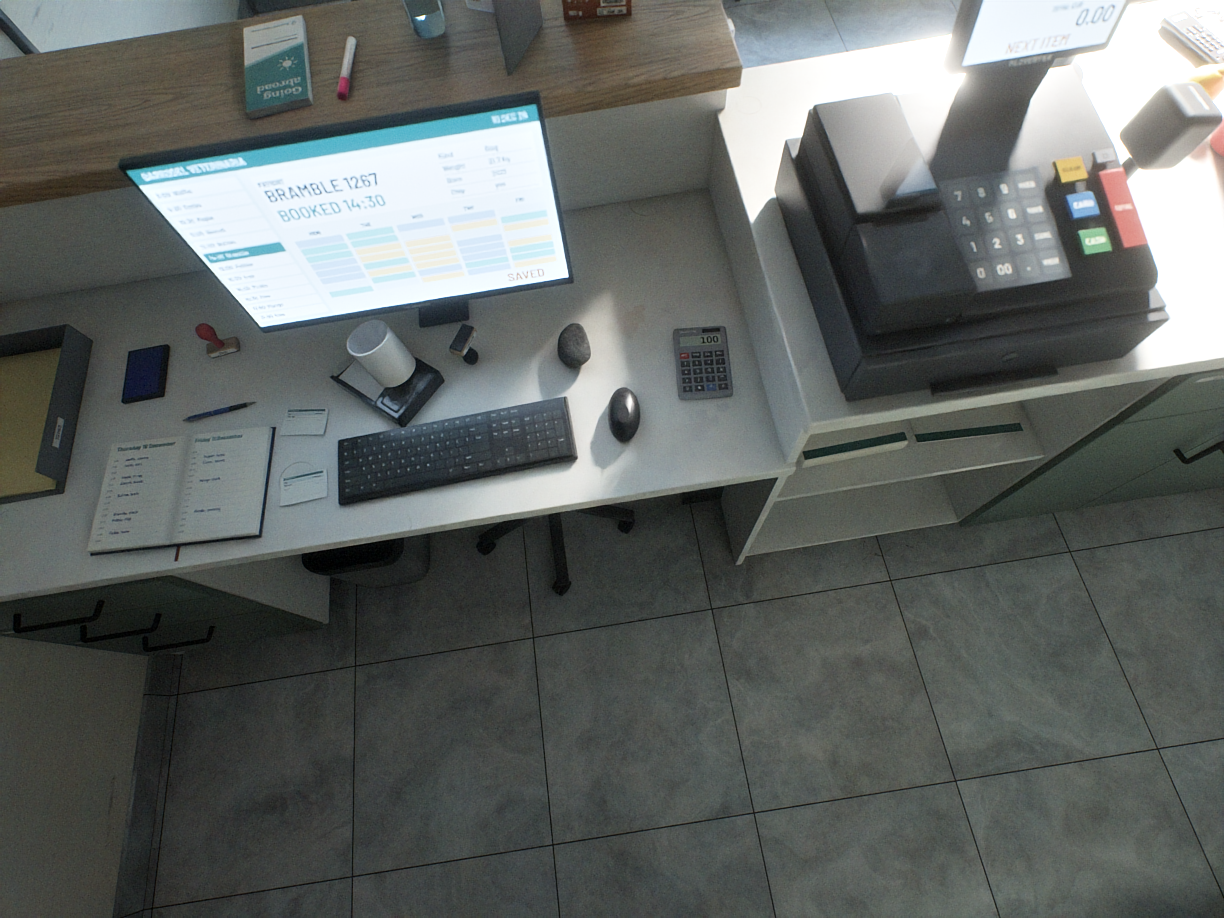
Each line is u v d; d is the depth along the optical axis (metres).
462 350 1.124
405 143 0.805
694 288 1.233
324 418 1.173
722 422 1.118
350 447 1.125
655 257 1.269
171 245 1.267
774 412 1.098
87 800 1.442
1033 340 0.820
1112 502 1.650
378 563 1.525
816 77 1.181
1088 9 0.762
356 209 0.879
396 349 1.097
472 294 1.052
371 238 0.925
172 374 1.236
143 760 1.604
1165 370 0.916
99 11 1.894
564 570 1.704
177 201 0.831
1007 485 1.426
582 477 1.095
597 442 1.119
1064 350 0.855
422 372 1.153
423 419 1.160
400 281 1.004
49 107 1.015
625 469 1.095
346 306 1.035
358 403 1.183
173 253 1.286
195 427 1.186
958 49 0.783
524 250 0.984
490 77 0.973
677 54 0.965
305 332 1.254
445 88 0.970
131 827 1.536
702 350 1.158
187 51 1.047
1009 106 0.878
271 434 1.163
